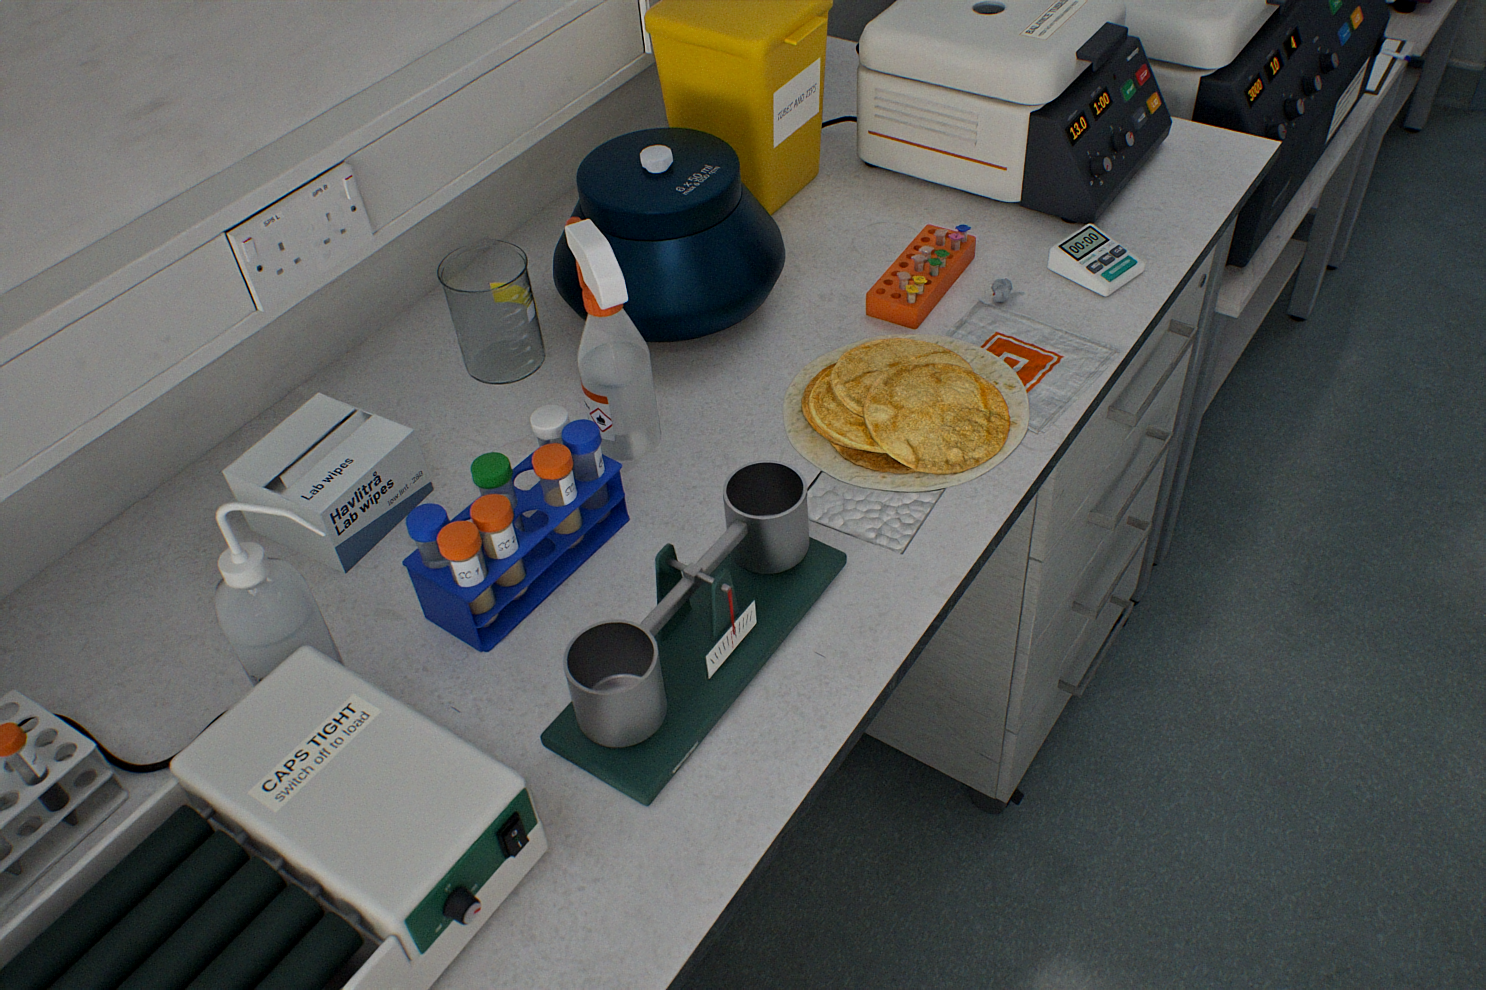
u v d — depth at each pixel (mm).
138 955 832
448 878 843
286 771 901
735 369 1369
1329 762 2009
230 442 1330
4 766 965
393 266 1445
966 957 1815
